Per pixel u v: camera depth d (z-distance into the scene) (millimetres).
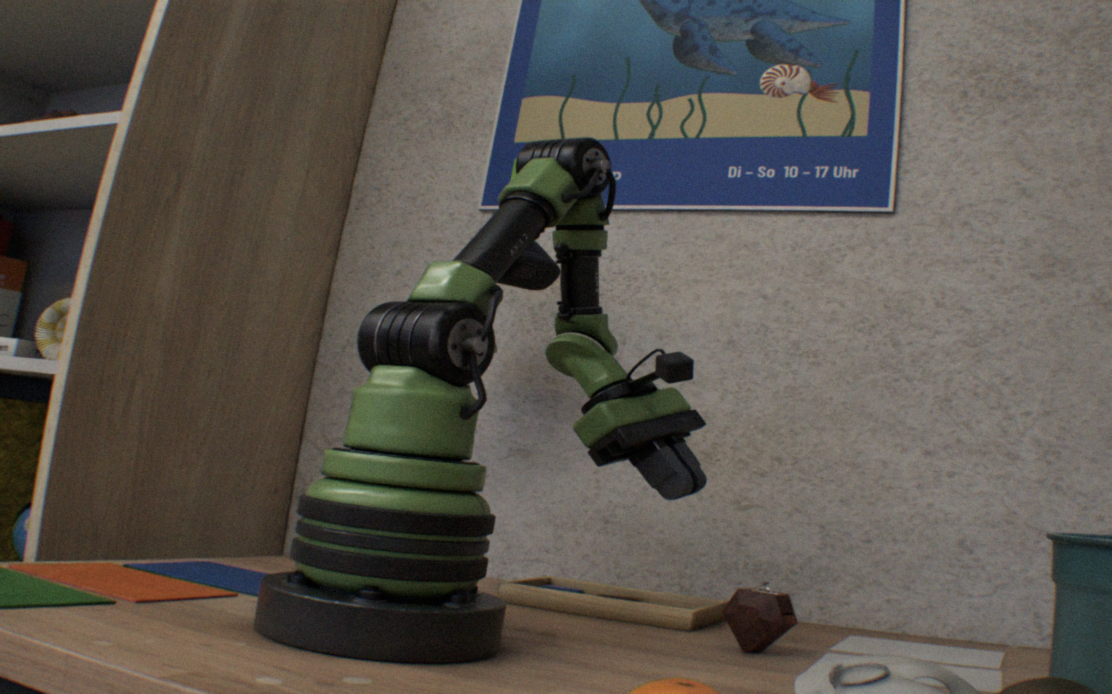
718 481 1187
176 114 1169
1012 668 874
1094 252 1069
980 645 1007
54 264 1672
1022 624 1023
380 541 734
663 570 1190
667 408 967
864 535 1110
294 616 721
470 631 739
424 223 1413
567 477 1260
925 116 1172
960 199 1139
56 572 869
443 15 1477
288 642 719
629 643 887
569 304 984
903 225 1160
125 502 1150
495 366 1328
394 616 710
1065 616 646
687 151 1274
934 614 1062
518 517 1274
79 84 1717
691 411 979
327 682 623
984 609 1043
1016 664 897
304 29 1345
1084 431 1039
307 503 765
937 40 1183
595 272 990
